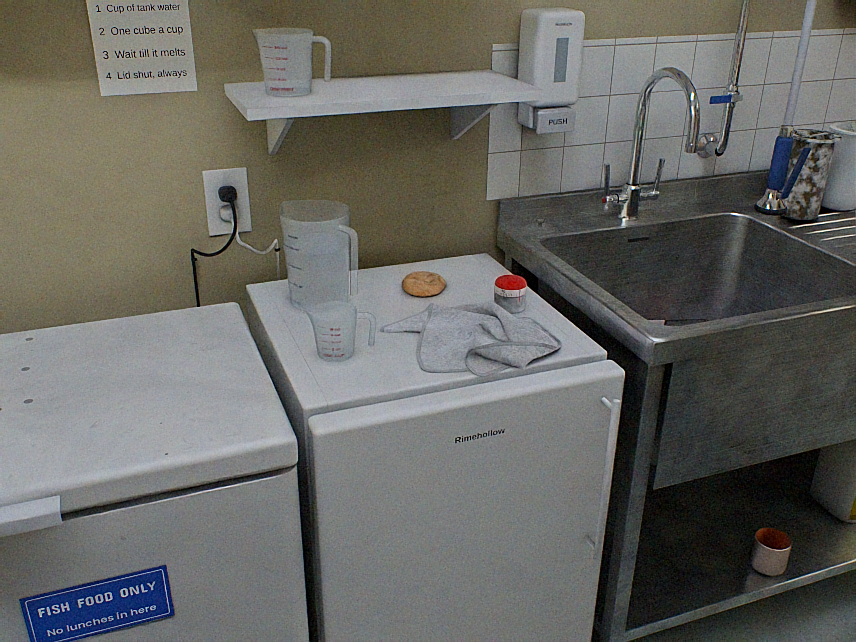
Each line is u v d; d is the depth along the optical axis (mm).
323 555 1369
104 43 1490
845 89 2138
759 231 1987
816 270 1839
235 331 1546
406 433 1324
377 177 1783
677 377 1478
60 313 1661
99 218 1613
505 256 1945
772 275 1964
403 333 1546
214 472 1213
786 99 2084
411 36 1685
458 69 1749
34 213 1567
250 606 1345
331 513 1336
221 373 1405
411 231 1865
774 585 1886
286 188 1722
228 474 1223
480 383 1417
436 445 1356
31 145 1517
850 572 2211
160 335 1529
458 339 1519
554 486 1491
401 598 1470
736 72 1915
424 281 1731
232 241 1727
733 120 2052
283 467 1255
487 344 1425
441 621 1530
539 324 1580
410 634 1515
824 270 1819
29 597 1191
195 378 1390
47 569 1185
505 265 1953
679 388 1491
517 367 1436
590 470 1507
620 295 2013
